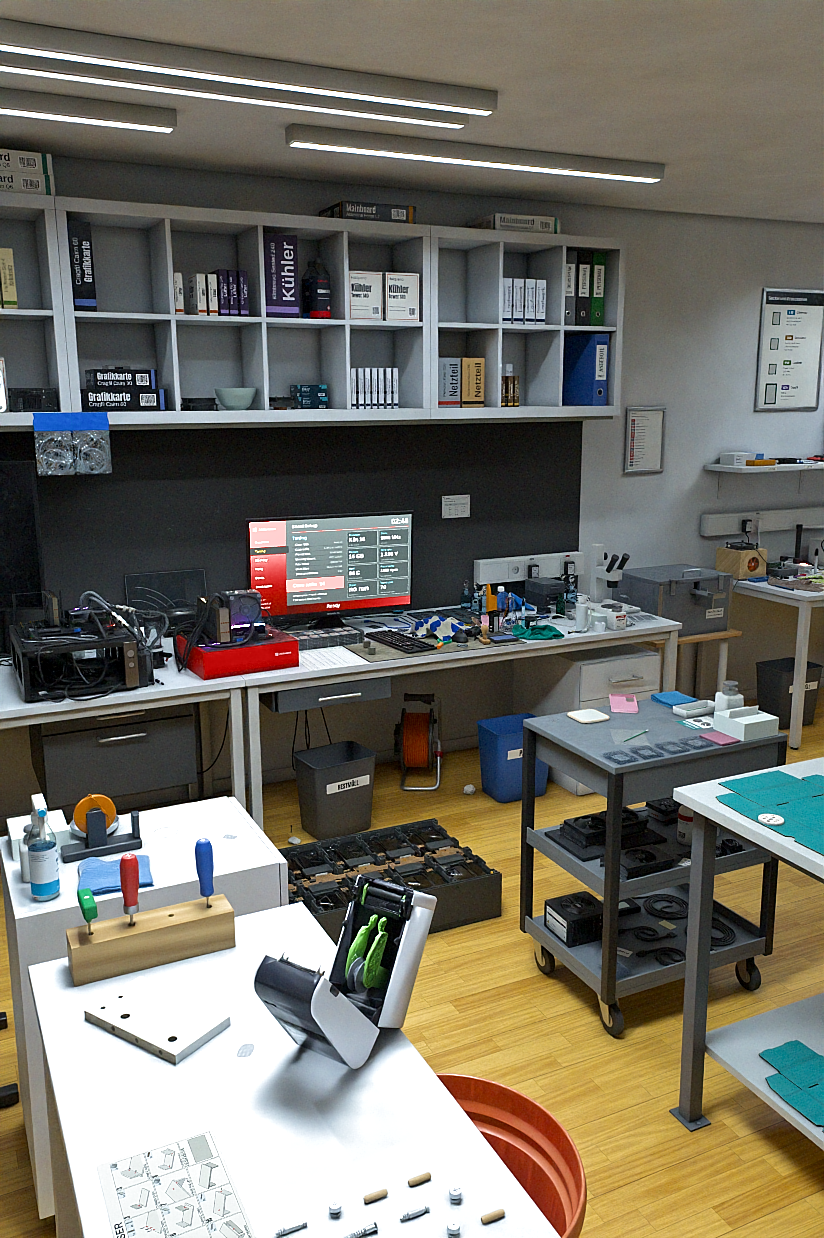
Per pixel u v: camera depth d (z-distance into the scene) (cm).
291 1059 152.6
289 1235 121.4
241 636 383.7
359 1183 129.1
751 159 393.6
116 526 416.4
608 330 467.6
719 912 321.3
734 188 449.4
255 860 225.8
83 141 360.0
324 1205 125.7
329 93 282.7
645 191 453.3
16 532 382.2
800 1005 264.8
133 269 401.2
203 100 309.4
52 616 363.2
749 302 537.2
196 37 255.3
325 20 243.8
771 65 280.8
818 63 280.0
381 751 491.7
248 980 172.9
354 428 453.4
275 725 464.6
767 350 547.8
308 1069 150.4
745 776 243.8
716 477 550.0
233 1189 128.2
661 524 539.8
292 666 383.4
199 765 452.3
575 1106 257.2
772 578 529.4
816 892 365.4
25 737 417.4
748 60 276.2
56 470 402.4
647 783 269.9
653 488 533.0
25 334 388.9
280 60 272.6
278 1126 139.0
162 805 444.1
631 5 236.0
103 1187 128.9
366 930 160.3
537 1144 197.6
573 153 379.7
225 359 423.2
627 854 288.6
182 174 403.1
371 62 274.3
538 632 433.2
